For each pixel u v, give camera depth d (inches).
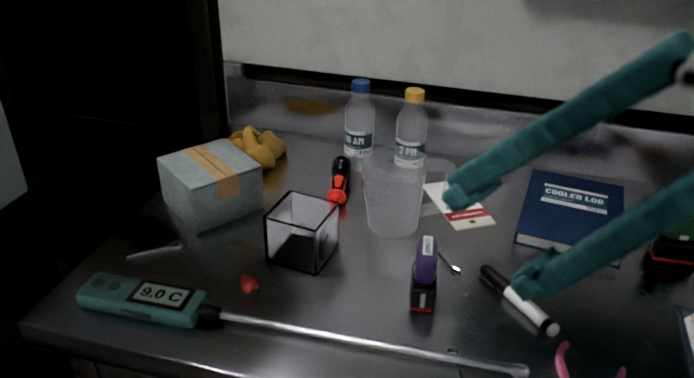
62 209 62.21
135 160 56.07
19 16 51.23
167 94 51.27
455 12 39.63
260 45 44.66
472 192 23.00
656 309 29.58
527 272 22.54
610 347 27.27
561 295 30.32
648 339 27.77
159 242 33.35
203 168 34.44
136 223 34.91
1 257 69.15
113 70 51.49
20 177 31.77
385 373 25.60
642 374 25.92
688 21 36.22
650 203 17.40
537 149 19.51
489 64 40.80
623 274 31.93
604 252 19.47
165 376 26.68
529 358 26.56
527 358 26.55
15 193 31.60
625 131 39.24
